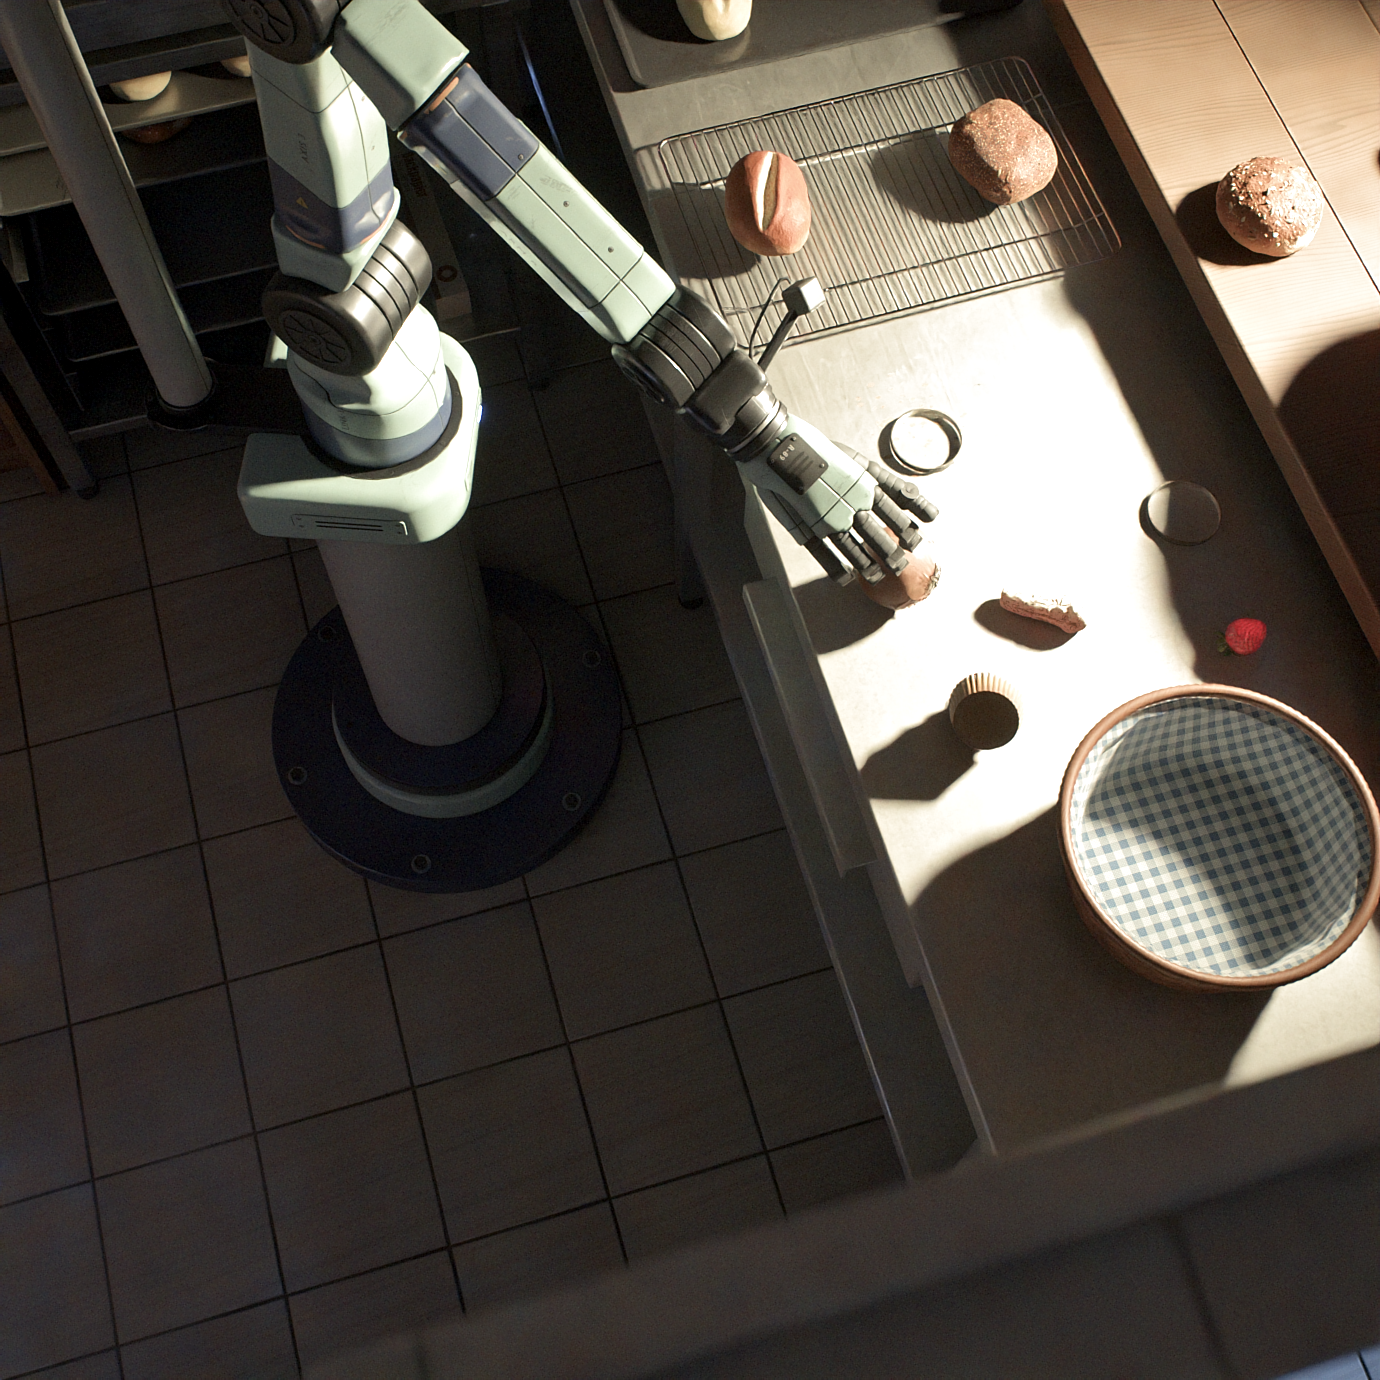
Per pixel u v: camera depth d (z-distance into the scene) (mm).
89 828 2428
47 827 2428
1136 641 1585
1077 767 1431
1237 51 1778
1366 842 1415
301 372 1663
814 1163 2243
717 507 2380
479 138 1287
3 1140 2248
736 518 2372
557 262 1321
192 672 2529
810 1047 2306
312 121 1341
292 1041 2305
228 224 2426
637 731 2498
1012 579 1611
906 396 1695
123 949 2355
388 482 1742
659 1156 2245
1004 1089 1413
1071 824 1420
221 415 1765
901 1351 259
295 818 2437
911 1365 259
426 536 1794
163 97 2130
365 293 1555
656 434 2434
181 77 2143
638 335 1360
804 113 1844
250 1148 2246
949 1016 1438
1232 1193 269
